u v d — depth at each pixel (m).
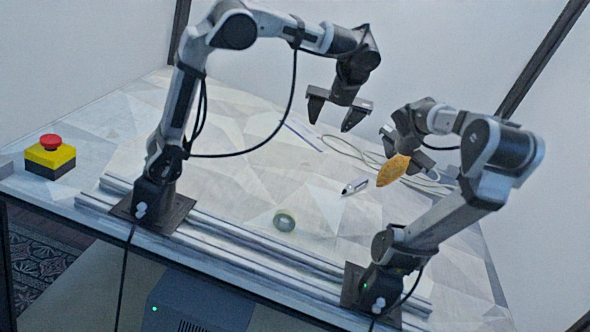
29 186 0.790
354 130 1.518
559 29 1.189
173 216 0.801
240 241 0.844
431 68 1.354
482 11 1.241
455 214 0.579
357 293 0.785
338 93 0.806
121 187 0.837
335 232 0.990
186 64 0.625
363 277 0.786
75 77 1.004
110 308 1.270
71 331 1.173
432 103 0.718
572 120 1.008
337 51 0.697
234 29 0.597
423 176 1.423
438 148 0.680
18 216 1.721
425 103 0.736
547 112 1.134
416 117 0.736
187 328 1.180
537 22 1.226
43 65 0.880
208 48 0.622
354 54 0.716
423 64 1.352
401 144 0.857
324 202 1.083
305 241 0.925
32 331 1.138
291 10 1.352
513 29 1.248
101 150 0.955
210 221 0.834
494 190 0.542
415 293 0.901
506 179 0.546
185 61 0.623
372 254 0.748
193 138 0.683
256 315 1.427
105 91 1.163
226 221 0.849
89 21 0.973
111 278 1.360
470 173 0.537
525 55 1.277
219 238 0.843
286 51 1.424
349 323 0.771
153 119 1.147
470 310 0.914
